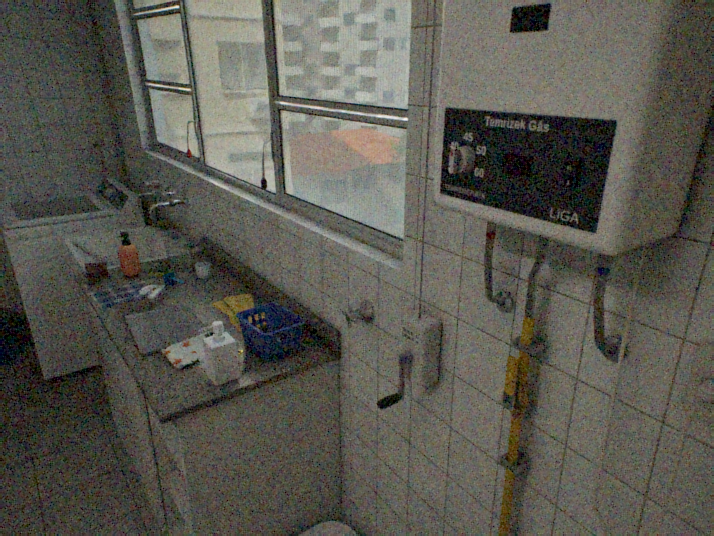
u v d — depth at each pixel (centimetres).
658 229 71.8
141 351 167.7
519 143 74.7
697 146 70.4
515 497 117.6
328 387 172.2
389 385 149.6
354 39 139.1
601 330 83.6
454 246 114.9
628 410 90.0
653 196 68.1
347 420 176.0
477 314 113.9
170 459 191.0
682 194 72.5
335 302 164.6
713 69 66.0
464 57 79.8
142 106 304.7
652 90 60.5
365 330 153.6
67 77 327.2
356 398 167.4
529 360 100.8
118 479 239.4
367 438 167.4
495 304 108.9
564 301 95.2
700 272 76.0
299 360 163.4
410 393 141.8
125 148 345.5
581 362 95.3
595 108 65.2
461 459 130.2
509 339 108.0
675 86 62.5
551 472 107.3
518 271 102.0
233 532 167.4
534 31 69.6
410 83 114.9
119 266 241.9
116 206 311.5
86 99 335.8
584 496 101.9
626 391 89.5
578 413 98.4
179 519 201.7
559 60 67.6
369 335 152.4
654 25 58.5
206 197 240.9
